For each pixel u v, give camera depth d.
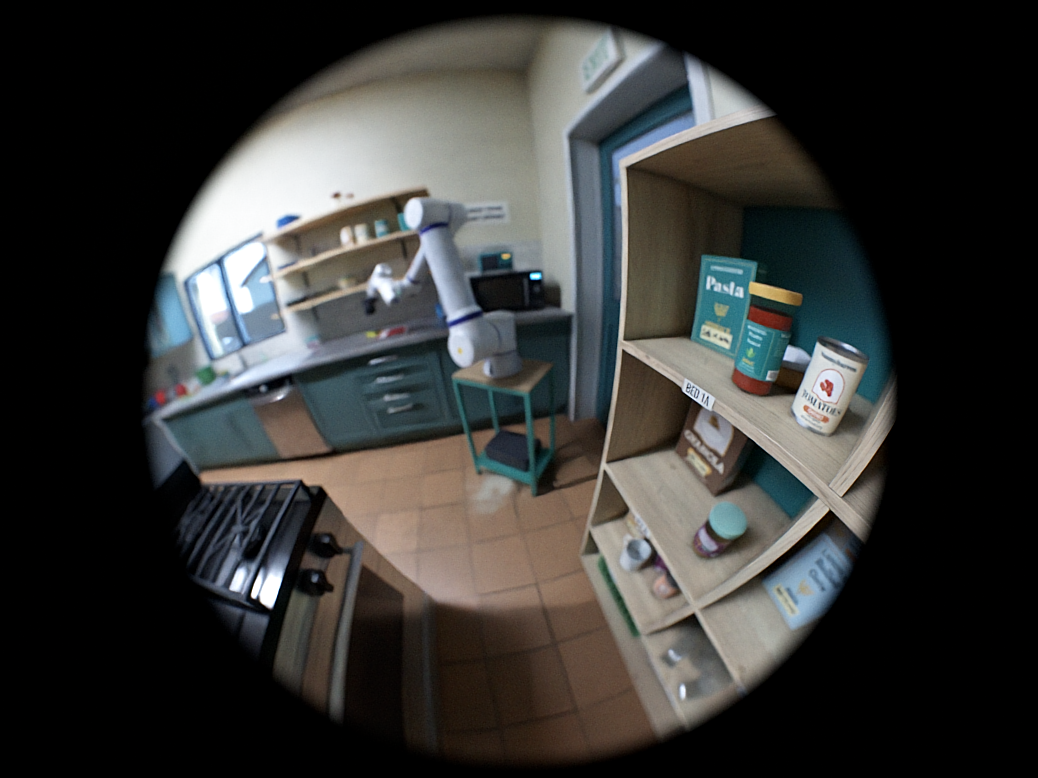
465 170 1.489
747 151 0.151
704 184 0.310
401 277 1.575
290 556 0.284
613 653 0.641
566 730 0.393
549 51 0.711
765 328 0.223
